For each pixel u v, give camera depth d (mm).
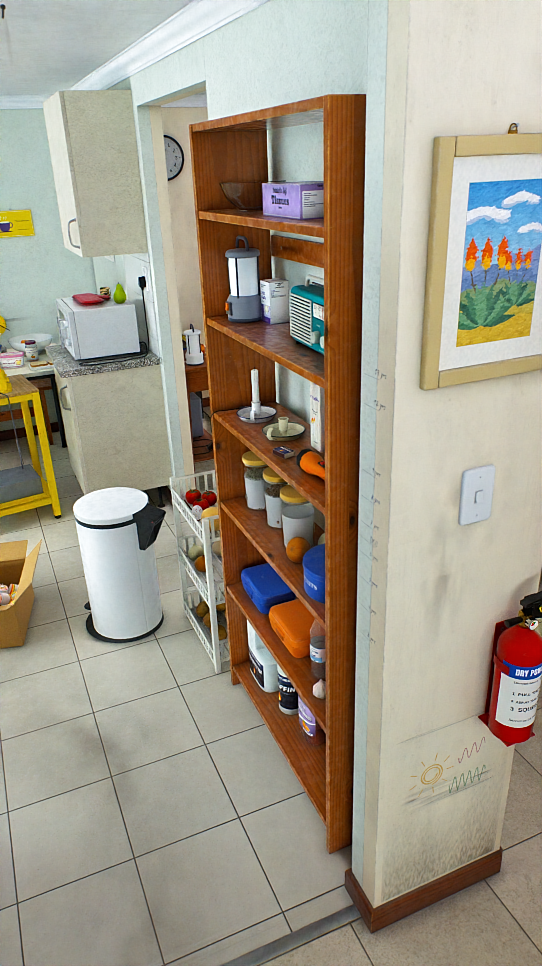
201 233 1999
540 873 1945
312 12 1649
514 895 1891
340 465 1515
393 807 1666
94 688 2713
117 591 2863
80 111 3176
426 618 1462
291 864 2000
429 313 1157
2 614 2892
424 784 1681
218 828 2118
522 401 1338
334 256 1325
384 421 1262
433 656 1516
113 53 3047
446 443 1302
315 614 1758
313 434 1889
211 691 2672
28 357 4410
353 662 1762
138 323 4037
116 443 3844
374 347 1243
